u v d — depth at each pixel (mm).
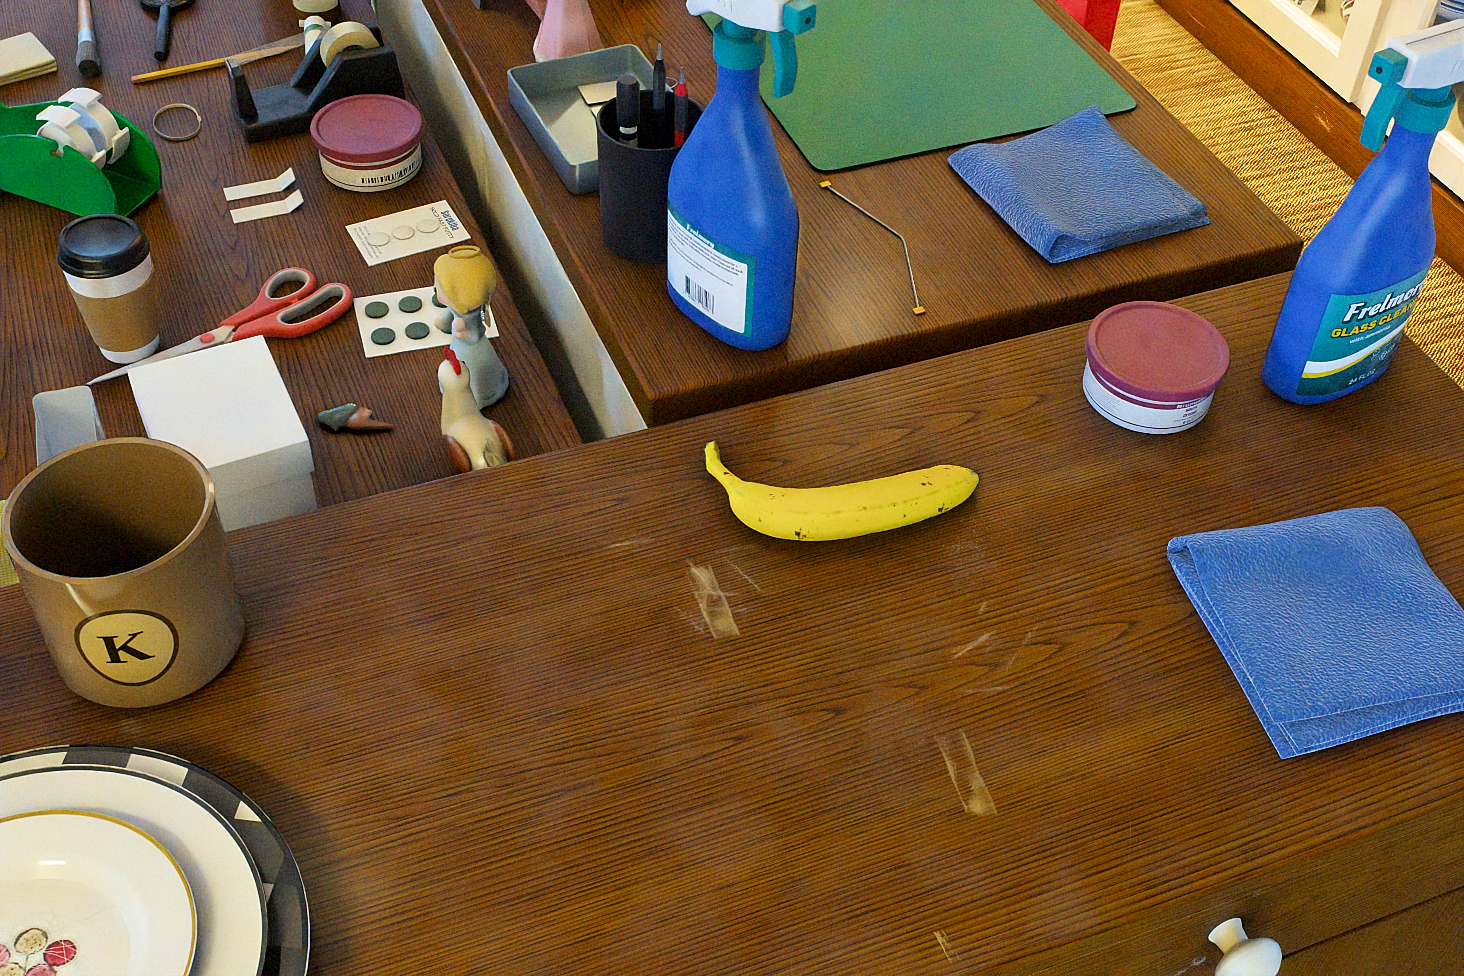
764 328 1159
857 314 1213
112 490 956
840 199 1312
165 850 834
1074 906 875
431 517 1054
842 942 855
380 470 1223
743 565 1036
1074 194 1314
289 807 899
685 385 1151
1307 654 986
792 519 1031
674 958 845
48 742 923
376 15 1840
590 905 865
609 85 1407
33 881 831
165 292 1357
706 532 1054
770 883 878
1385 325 1128
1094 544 1060
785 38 1016
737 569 1033
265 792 906
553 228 1286
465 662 974
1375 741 958
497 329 1340
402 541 1039
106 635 890
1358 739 959
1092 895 880
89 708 940
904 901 873
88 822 844
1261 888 911
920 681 977
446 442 1195
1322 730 951
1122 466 1111
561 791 913
